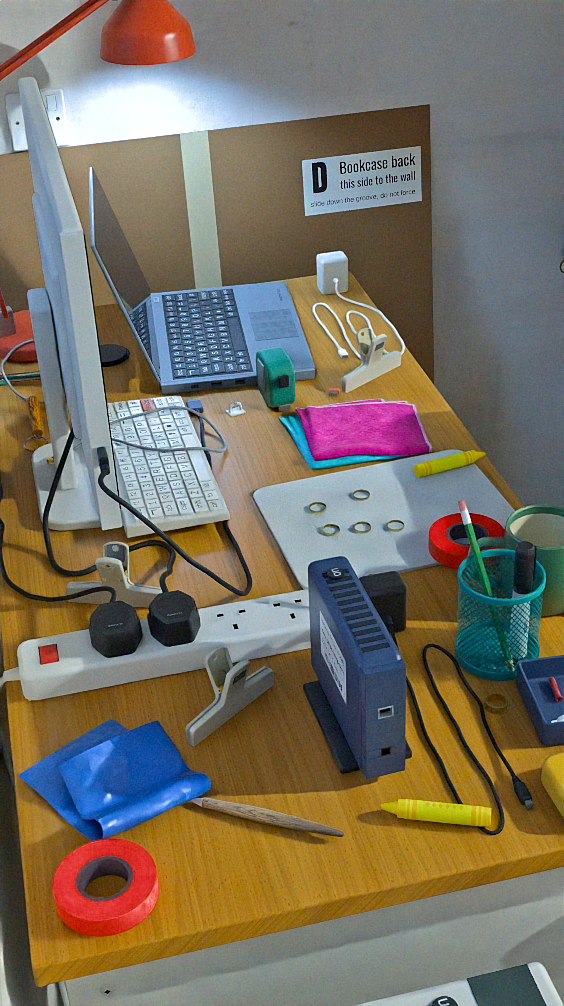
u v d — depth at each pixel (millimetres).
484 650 1268
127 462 1540
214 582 1386
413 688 1230
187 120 2004
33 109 1432
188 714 1214
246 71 1986
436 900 1088
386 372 1772
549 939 1155
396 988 1139
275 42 1973
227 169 2051
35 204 1457
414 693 1220
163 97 1977
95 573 1409
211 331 1867
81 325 1165
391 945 1106
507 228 2234
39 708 1230
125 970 1041
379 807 1106
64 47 1905
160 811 1088
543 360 2396
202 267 2110
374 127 2076
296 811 1106
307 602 1300
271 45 1974
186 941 1010
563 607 1303
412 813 1081
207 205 2068
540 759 1145
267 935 1060
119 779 1128
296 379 1759
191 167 2036
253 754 1166
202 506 1460
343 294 1994
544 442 2497
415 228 2166
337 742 1161
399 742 1104
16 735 1200
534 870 1066
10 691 1253
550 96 2125
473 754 1149
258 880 1045
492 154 2155
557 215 2244
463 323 2314
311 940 1077
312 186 2094
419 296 2221
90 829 1093
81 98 1949
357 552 1412
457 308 2294
